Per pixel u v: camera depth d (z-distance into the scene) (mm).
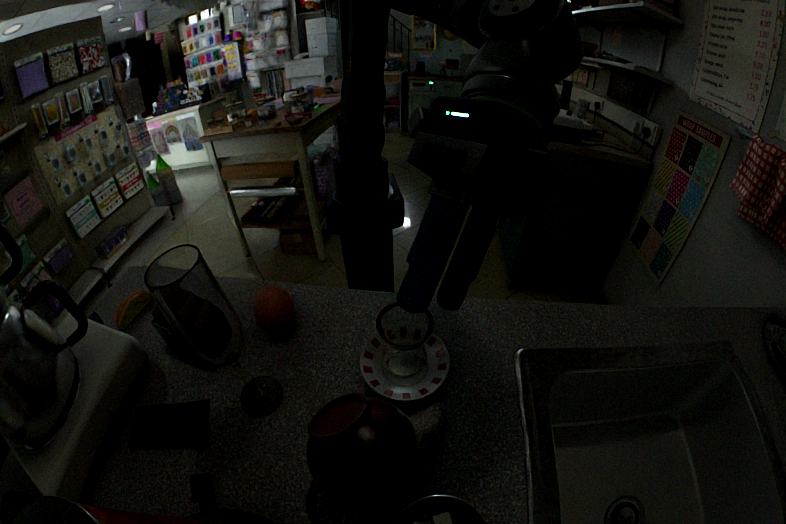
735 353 309
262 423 301
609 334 385
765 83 349
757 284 503
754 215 490
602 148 1138
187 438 267
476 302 447
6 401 113
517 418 305
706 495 247
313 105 1584
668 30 739
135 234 1987
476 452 279
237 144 1433
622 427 413
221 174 1526
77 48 1044
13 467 133
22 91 702
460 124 148
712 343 336
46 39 729
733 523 159
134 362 303
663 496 292
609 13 965
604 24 1242
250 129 1356
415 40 3392
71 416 196
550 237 1445
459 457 276
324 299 455
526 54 150
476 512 197
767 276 462
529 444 276
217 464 255
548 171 165
